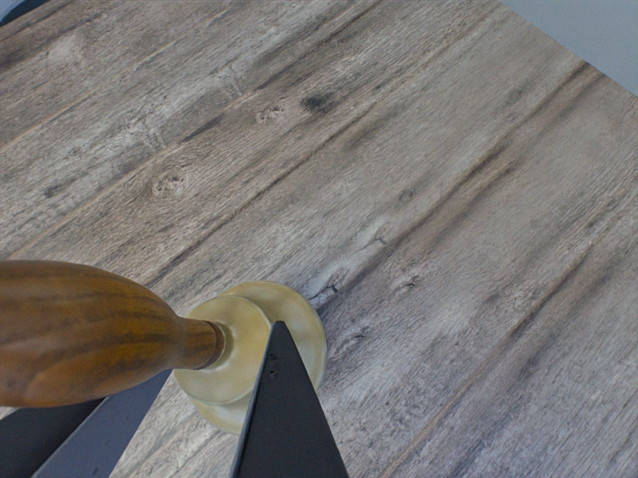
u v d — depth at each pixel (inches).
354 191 12.68
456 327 11.17
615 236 12.10
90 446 2.94
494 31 15.00
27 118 13.71
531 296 11.47
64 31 15.09
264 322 5.35
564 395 10.54
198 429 10.29
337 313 11.32
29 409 2.94
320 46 14.79
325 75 14.31
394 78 14.25
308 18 15.28
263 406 3.13
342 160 13.08
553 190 12.66
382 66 14.44
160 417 10.40
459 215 12.37
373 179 12.83
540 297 11.46
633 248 11.96
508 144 13.26
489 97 13.94
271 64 14.50
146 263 11.87
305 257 11.91
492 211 12.41
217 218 12.37
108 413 3.18
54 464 2.53
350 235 12.15
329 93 14.03
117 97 14.01
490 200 12.54
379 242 12.07
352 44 14.81
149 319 2.60
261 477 2.38
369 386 10.64
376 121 13.61
